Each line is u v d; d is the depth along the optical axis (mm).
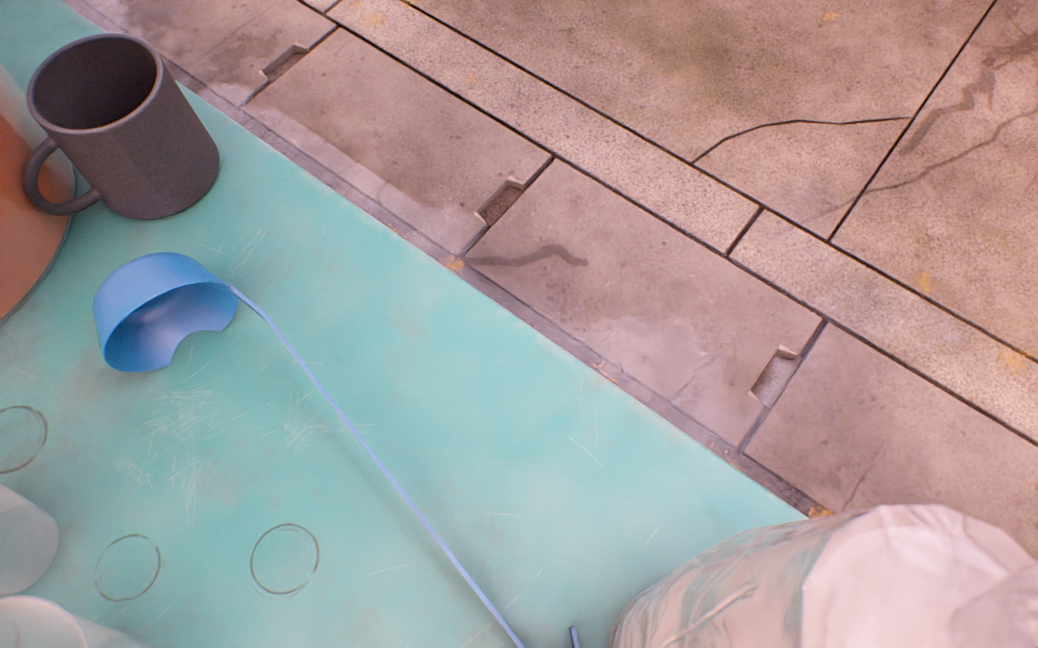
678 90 1542
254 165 535
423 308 481
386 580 405
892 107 1516
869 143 1475
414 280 490
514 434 442
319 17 1648
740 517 419
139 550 413
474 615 396
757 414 1221
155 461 436
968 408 1222
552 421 445
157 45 1613
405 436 442
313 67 1580
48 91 463
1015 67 1563
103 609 399
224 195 523
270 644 391
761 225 1389
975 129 1488
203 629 394
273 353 467
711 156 1463
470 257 1362
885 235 1376
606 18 1639
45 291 489
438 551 411
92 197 491
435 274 492
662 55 1588
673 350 1274
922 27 1618
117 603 400
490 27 1630
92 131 432
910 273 1339
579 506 422
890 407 1224
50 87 464
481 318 477
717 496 424
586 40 1610
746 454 1193
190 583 405
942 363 1259
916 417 1216
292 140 1490
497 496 425
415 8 1672
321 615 397
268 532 417
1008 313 1301
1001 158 1455
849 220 1392
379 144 1484
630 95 1537
